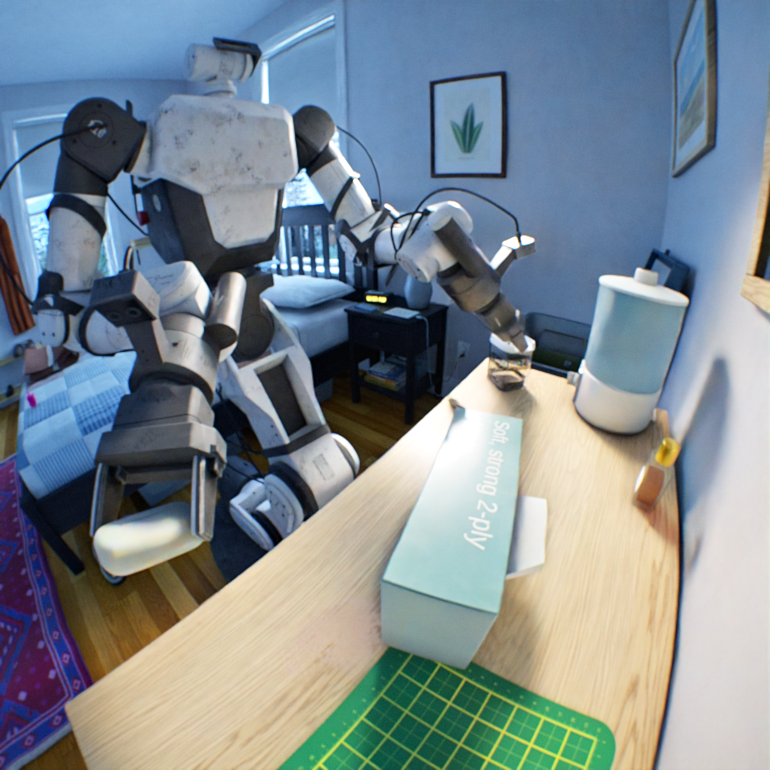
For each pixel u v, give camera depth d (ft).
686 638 0.663
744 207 0.961
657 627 0.713
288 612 0.914
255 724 0.594
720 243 1.310
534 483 1.382
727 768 0.230
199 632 0.816
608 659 0.676
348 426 6.011
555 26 2.869
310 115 1.857
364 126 5.436
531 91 3.588
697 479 1.130
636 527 1.087
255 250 1.809
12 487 4.014
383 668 0.752
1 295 5.933
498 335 1.792
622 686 0.591
